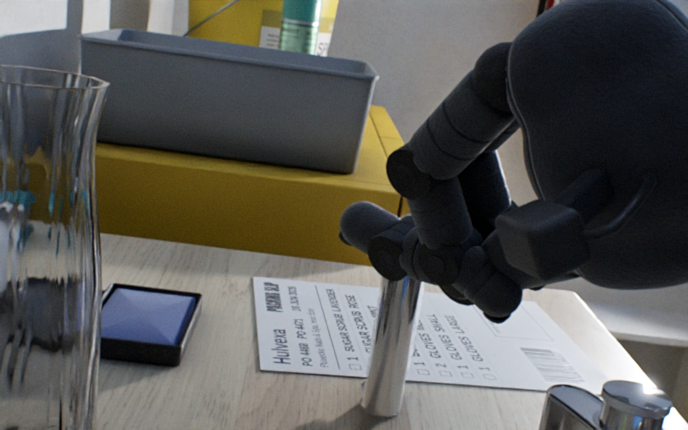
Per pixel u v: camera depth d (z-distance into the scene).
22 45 0.972
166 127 0.989
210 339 0.640
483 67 0.310
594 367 0.689
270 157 1.002
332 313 0.726
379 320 0.512
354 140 0.998
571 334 0.761
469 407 0.589
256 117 0.987
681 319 2.045
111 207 0.950
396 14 1.940
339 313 0.728
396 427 0.546
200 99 0.979
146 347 0.581
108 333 0.591
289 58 1.195
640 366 2.167
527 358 0.688
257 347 0.638
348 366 0.624
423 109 1.994
